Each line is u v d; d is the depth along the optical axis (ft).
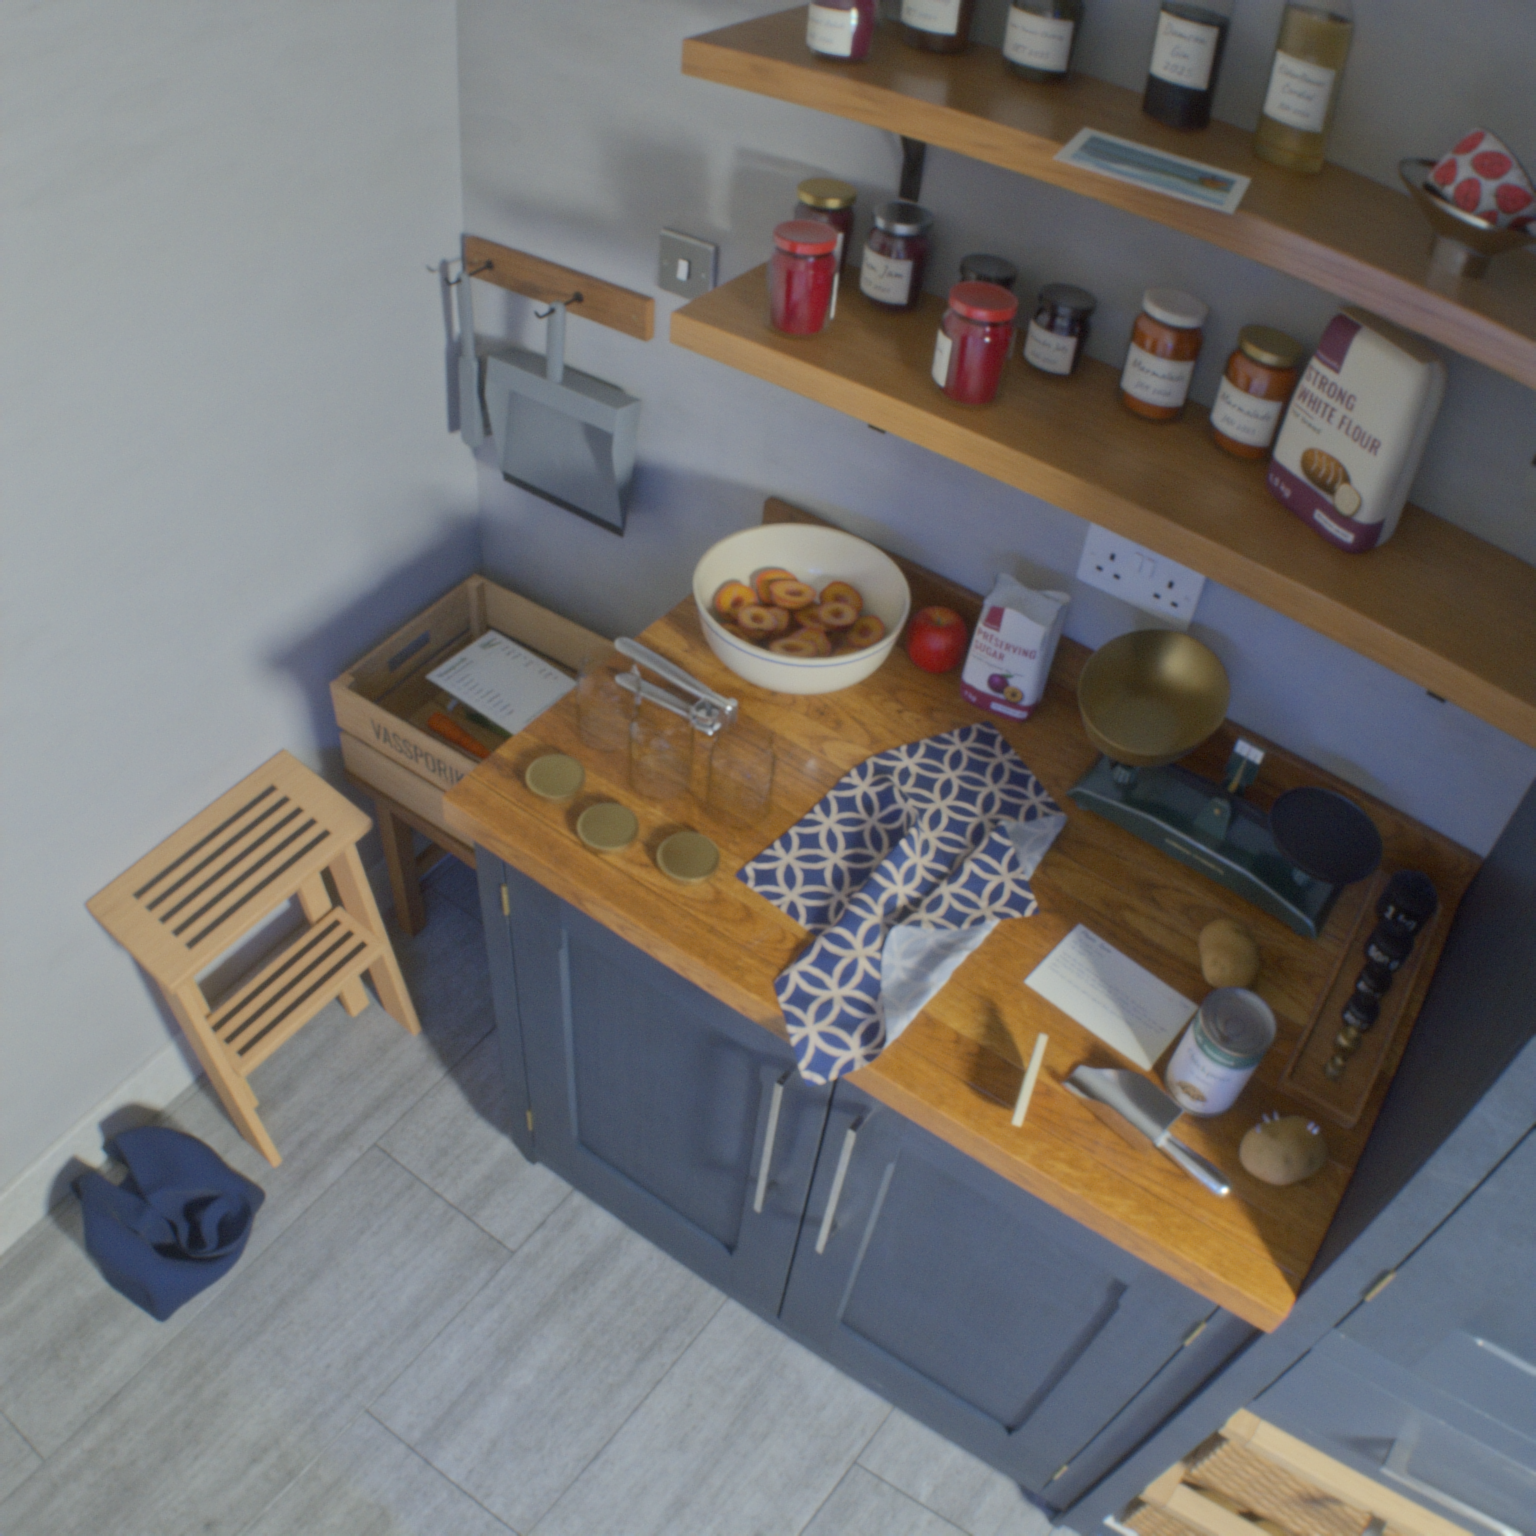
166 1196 6.442
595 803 4.818
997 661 5.056
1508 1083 2.696
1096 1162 3.925
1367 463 3.571
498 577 7.411
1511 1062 2.666
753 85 3.769
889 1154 4.618
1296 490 3.852
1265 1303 3.602
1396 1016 4.261
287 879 6.250
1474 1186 2.924
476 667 7.063
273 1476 5.773
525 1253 6.717
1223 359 4.199
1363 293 3.046
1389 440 3.492
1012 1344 4.973
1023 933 4.515
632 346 5.806
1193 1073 3.944
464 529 7.140
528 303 6.027
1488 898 4.088
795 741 5.081
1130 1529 5.351
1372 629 3.587
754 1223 5.625
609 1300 6.568
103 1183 6.350
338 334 5.688
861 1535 5.775
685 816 4.798
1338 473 3.677
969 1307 4.998
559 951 5.230
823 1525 5.806
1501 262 3.169
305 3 4.557
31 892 5.660
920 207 4.448
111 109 4.133
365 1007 7.687
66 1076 6.380
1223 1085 3.903
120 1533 5.454
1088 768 4.972
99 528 5.098
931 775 4.992
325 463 6.030
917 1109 4.097
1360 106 3.385
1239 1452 4.419
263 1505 5.664
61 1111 6.452
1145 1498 4.909
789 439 5.587
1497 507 3.852
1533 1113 2.690
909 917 4.472
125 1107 6.825
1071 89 3.713
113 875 6.083
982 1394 5.398
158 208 4.552
